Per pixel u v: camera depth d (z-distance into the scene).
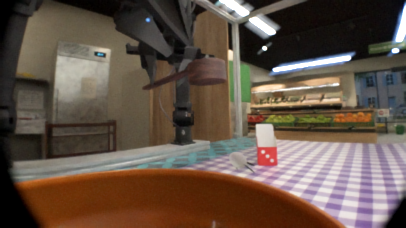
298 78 6.662
